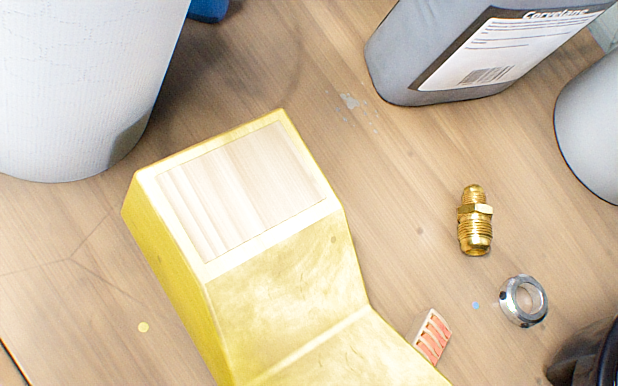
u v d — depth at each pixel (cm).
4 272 35.8
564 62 56.0
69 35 25.3
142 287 38.1
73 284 36.9
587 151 50.2
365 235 44.2
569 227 50.4
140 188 33.8
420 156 47.8
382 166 46.4
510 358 45.0
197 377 37.5
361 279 38.6
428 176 47.5
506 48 43.0
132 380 36.3
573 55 56.7
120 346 36.7
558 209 50.6
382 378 36.0
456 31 40.0
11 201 37.1
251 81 45.0
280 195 36.0
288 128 37.5
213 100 43.5
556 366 43.1
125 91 31.2
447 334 42.6
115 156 38.6
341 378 35.9
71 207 38.2
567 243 49.9
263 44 46.2
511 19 39.2
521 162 50.9
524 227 48.9
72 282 36.9
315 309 37.1
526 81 53.8
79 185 38.7
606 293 49.6
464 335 44.3
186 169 34.6
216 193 34.7
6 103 30.1
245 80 44.8
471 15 38.7
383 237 44.6
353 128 46.6
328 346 37.3
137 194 34.6
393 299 43.4
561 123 52.1
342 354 36.9
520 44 43.0
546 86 54.4
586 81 50.7
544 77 54.6
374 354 37.0
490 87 49.2
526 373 45.0
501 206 48.8
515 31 40.9
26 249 36.6
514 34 41.2
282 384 35.5
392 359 36.8
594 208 51.9
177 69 43.3
